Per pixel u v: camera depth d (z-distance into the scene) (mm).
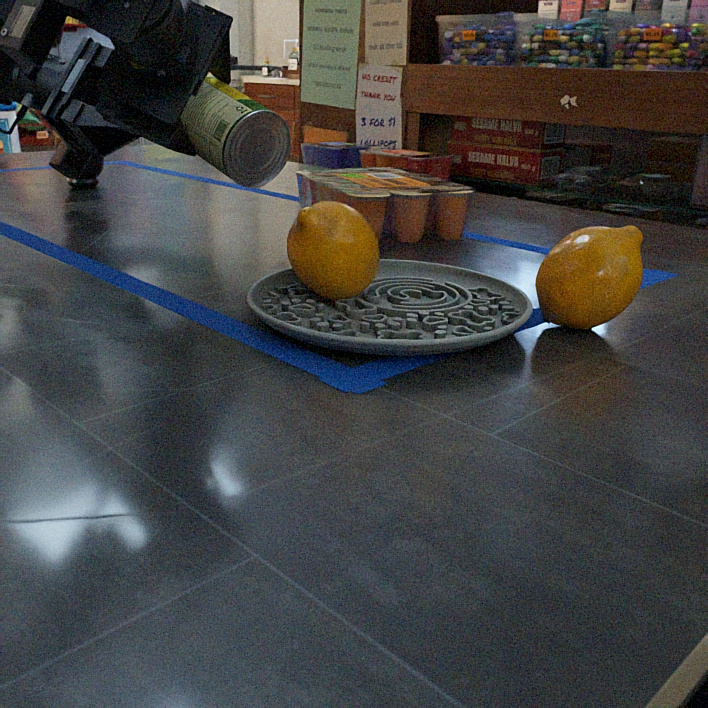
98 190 1025
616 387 433
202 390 415
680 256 746
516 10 1970
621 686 223
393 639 239
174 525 294
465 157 1761
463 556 280
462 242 780
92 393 407
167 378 429
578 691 221
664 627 247
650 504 317
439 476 334
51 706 211
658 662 232
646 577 271
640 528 300
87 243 733
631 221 913
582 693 220
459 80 1641
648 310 575
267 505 309
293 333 464
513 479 334
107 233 777
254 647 234
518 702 216
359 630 242
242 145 703
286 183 1127
